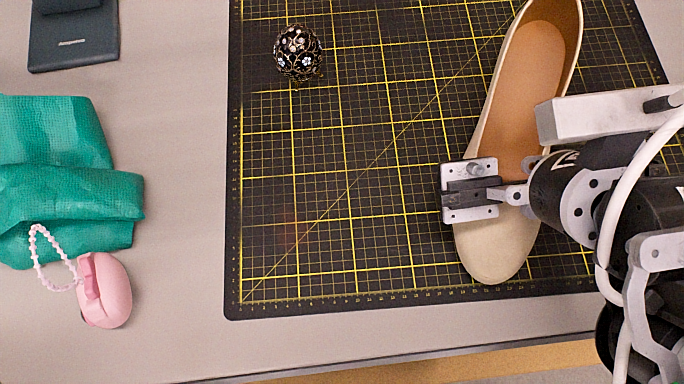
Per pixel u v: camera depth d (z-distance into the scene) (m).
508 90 0.520
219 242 0.522
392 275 0.498
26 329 0.490
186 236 0.525
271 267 0.504
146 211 0.538
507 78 0.520
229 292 0.495
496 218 0.472
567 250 0.504
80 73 0.616
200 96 0.598
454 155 0.551
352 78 0.597
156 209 0.539
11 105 0.511
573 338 0.491
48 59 0.609
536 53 0.518
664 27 0.623
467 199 0.417
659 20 0.628
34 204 0.469
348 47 0.616
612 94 0.329
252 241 0.516
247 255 0.510
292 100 0.586
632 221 0.310
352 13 0.639
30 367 0.475
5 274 0.513
